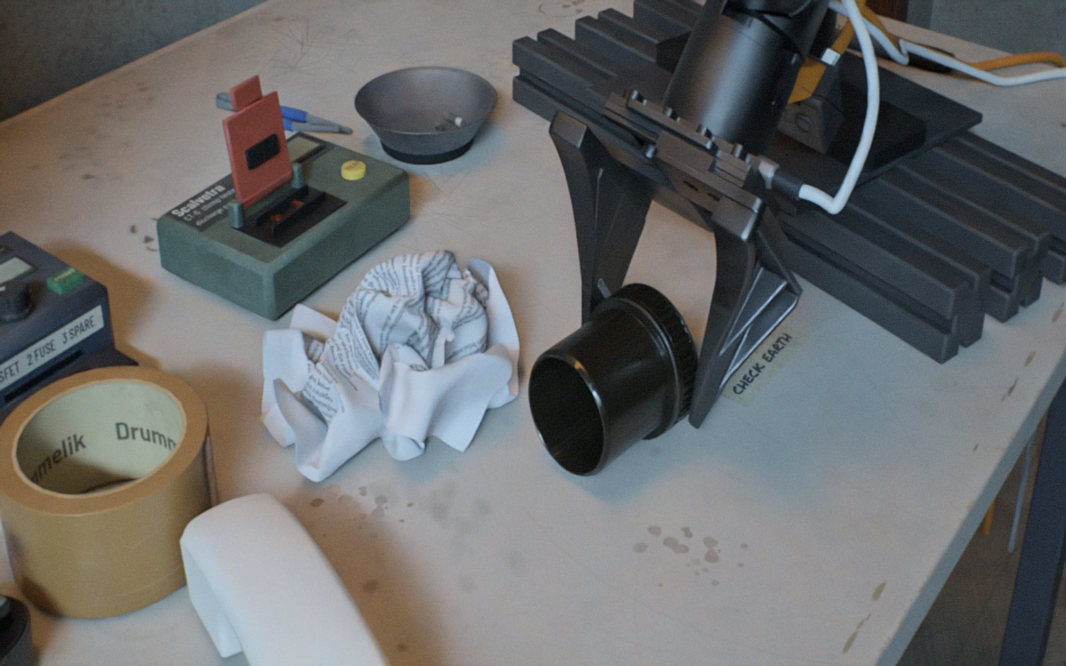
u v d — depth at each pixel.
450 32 1.140
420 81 1.002
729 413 0.723
